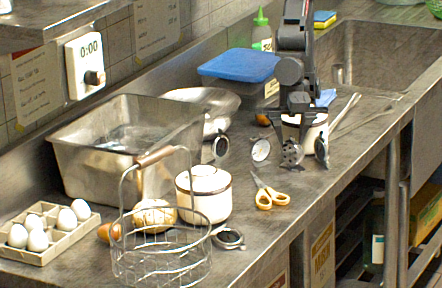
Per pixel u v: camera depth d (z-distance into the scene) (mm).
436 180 3835
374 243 3221
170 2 2818
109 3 2041
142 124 2571
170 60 2808
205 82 2996
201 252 2136
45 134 2376
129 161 2248
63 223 2191
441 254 3712
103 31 2567
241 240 2149
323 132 2538
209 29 3032
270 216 2270
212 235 2159
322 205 2365
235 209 2308
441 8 3690
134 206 2303
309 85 2686
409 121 2993
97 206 2351
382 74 3634
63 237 2170
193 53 2911
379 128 2699
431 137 3056
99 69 1996
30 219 2174
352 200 4139
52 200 2389
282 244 2199
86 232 2229
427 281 3547
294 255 2796
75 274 2074
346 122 2746
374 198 3835
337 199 3766
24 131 2356
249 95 2829
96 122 2491
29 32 1892
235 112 2650
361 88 2979
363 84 3683
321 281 2921
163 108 2528
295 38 2403
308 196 2352
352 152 2565
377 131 2681
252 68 2858
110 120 2539
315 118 2443
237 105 2702
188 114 2499
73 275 2071
